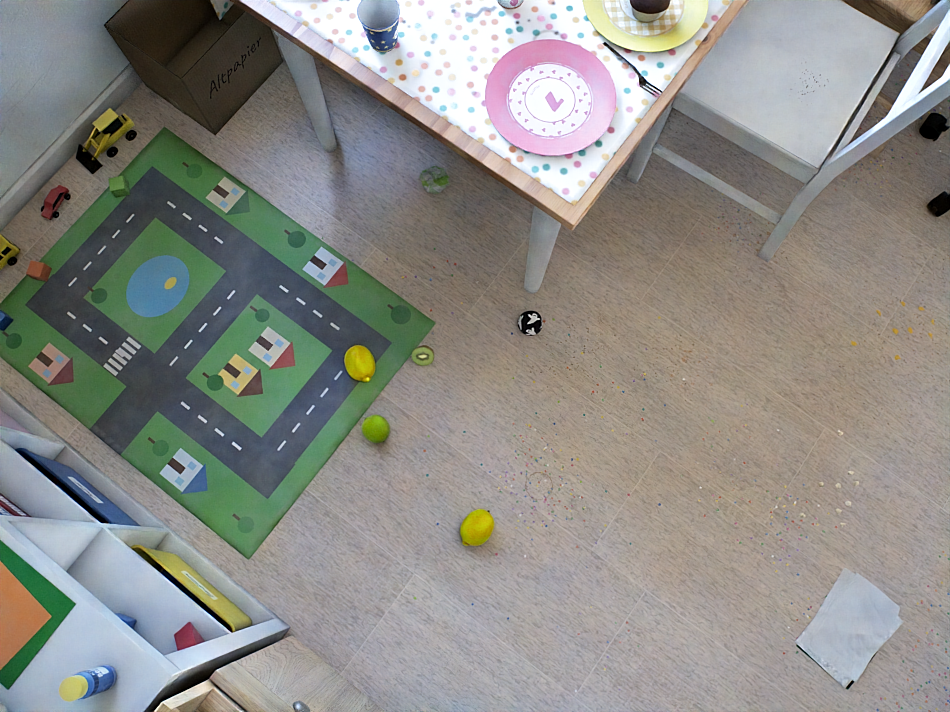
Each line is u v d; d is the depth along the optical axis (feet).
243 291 6.745
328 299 6.729
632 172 6.858
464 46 4.537
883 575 6.190
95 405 6.498
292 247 6.845
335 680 5.596
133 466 6.390
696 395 6.545
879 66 5.624
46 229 6.899
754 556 6.226
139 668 3.669
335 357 6.603
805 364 6.613
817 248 6.870
